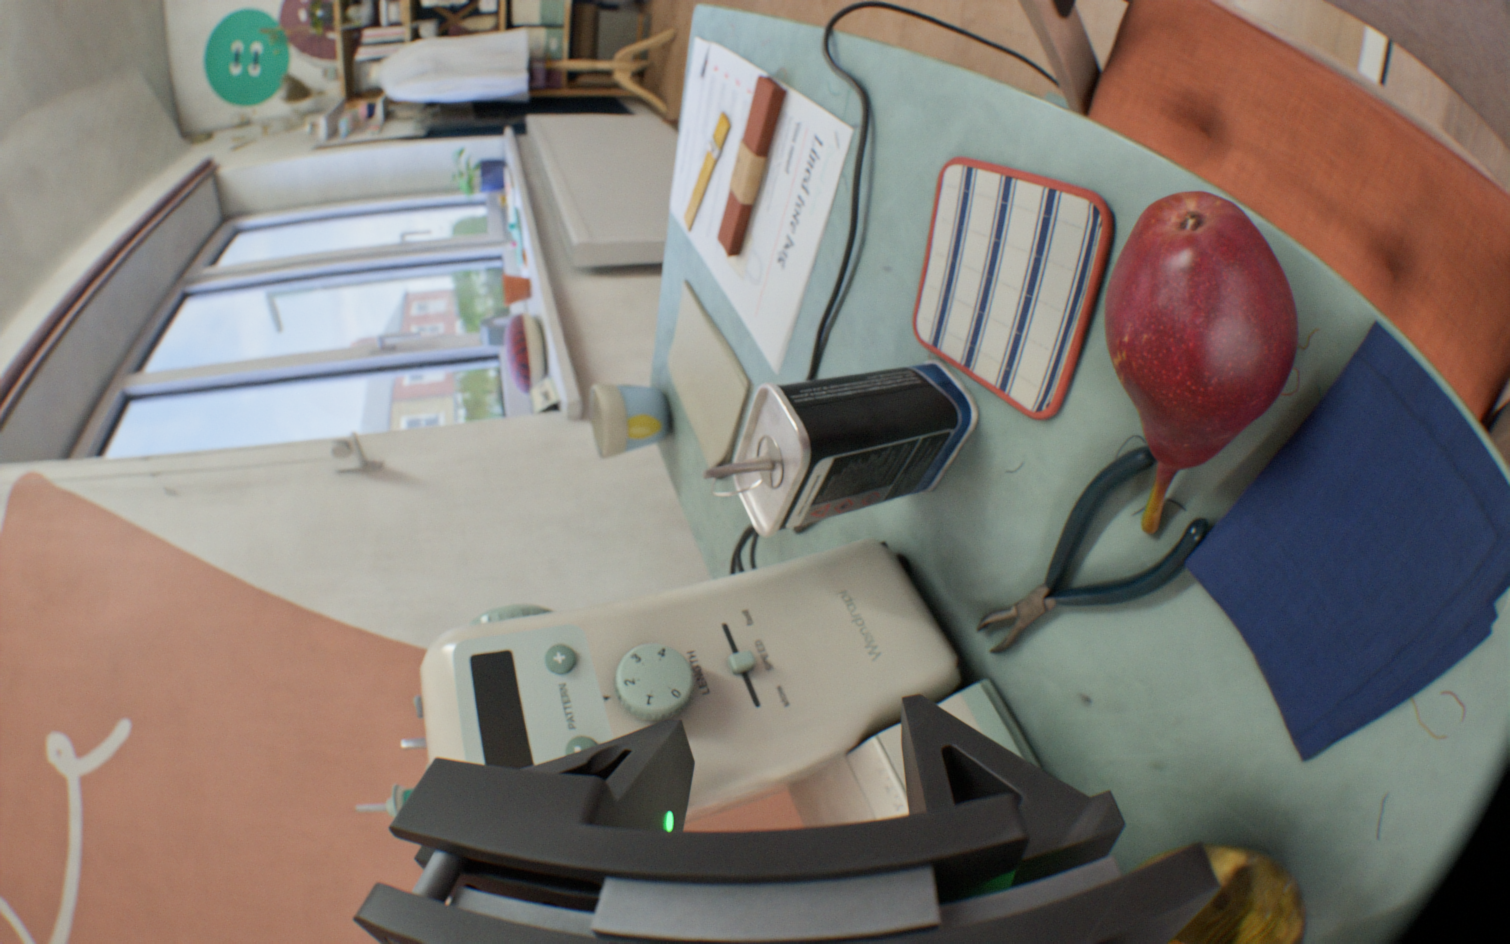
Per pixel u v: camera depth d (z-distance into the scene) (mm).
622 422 711
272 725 488
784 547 469
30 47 1000
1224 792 95
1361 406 72
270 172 2072
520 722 207
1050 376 203
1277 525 101
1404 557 50
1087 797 54
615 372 1109
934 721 86
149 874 268
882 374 260
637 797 75
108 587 547
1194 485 140
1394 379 60
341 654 589
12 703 326
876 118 296
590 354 1147
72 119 1387
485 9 2540
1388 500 60
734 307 522
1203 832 96
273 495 763
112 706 416
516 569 738
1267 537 104
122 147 1730
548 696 219
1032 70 809
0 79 877
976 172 228
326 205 2225
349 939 311
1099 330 181
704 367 603
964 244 244
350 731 513
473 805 63
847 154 329
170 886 271
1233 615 110
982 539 251
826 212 360
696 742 208
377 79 2257
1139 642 156
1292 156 162
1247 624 104
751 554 447
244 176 2031
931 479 279
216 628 565
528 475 878
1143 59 247
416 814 61
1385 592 55
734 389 533
